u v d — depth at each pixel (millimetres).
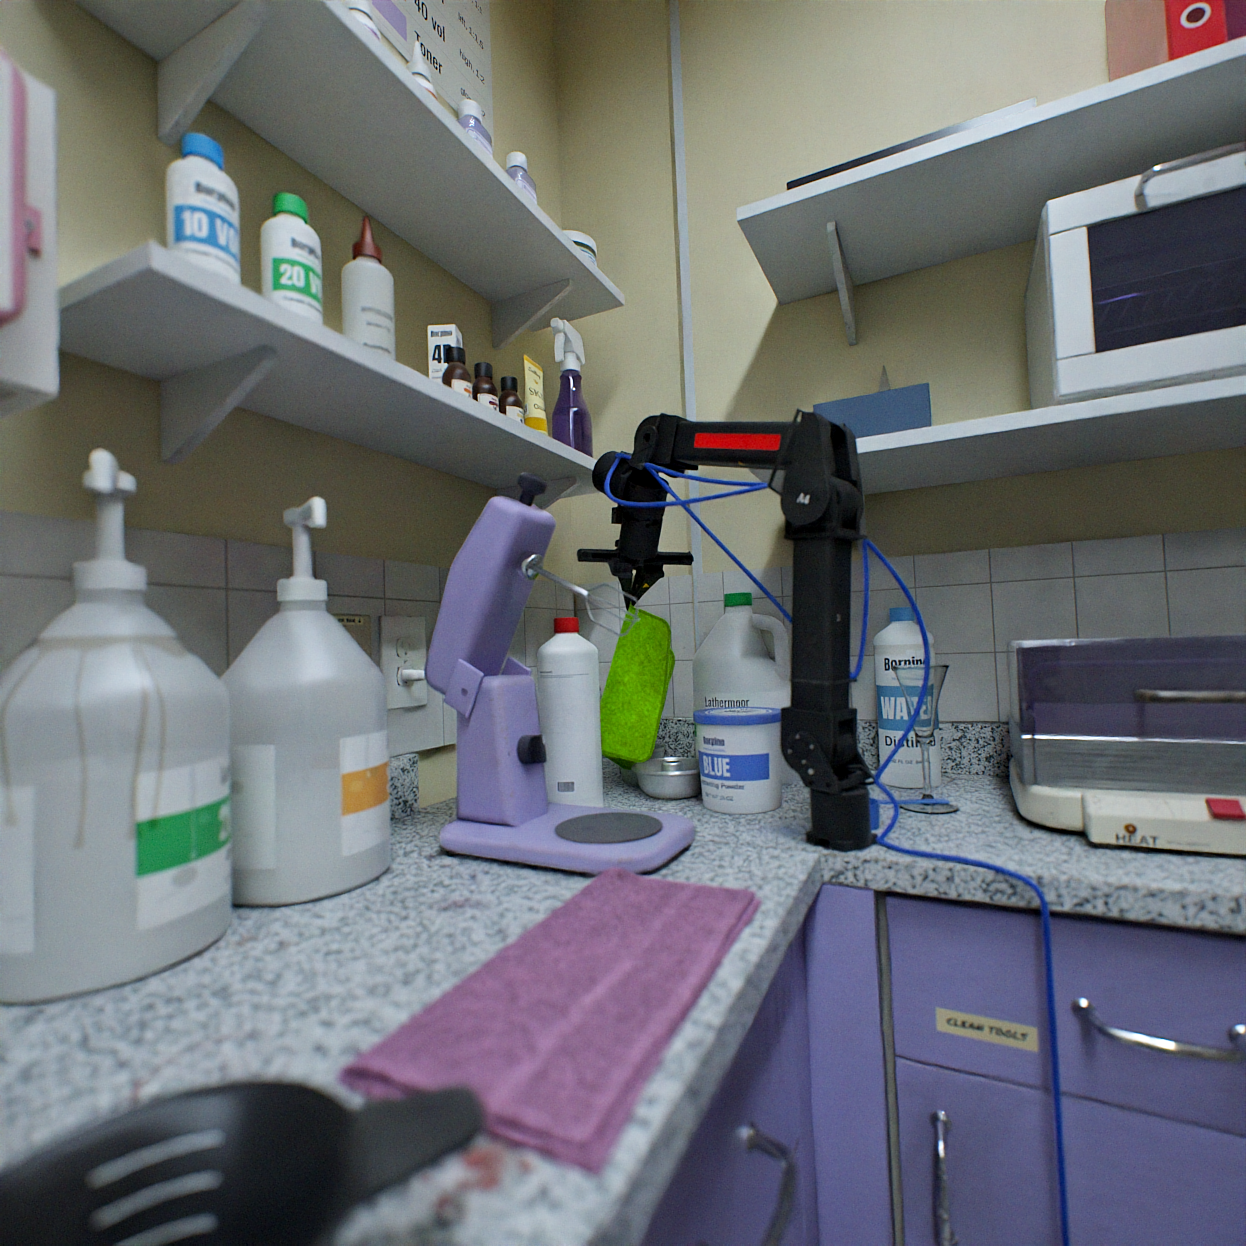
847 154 1133
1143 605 933
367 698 637
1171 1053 529
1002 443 835
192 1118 246
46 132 437
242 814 582
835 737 683
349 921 545
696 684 1029
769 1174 531
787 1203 424
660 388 1281
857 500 713
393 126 757
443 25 1072
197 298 504
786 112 1181
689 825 704
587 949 456
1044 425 768
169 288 490
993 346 1030
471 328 1101
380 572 885
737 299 1215
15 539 539
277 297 617
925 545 1067
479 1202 262
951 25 1065
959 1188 632
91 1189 226
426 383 707
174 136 661
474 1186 270
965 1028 632
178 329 550
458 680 743
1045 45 1007
